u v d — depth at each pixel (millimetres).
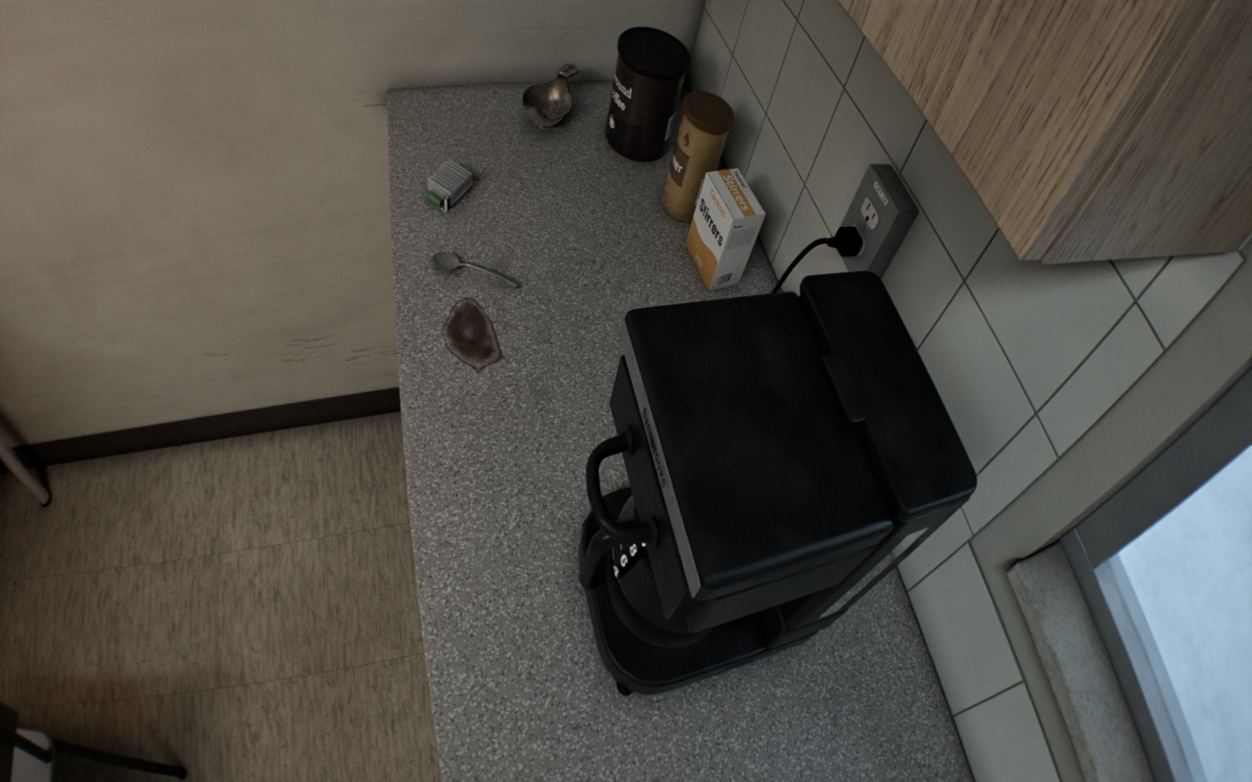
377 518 1617
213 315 1312
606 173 1082
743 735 661
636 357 484
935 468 463
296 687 1356
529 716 629
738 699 681
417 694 1420
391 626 1486
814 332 530
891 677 725
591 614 680
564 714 637
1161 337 434
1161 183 244
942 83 286
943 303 687
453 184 963
